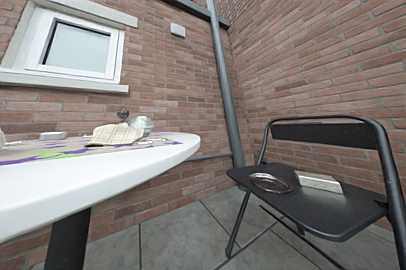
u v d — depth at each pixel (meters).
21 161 0.119
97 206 0.604
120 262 0.474
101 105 0.735
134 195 0.686
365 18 0.646
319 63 0.802
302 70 0.886
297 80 0.912
